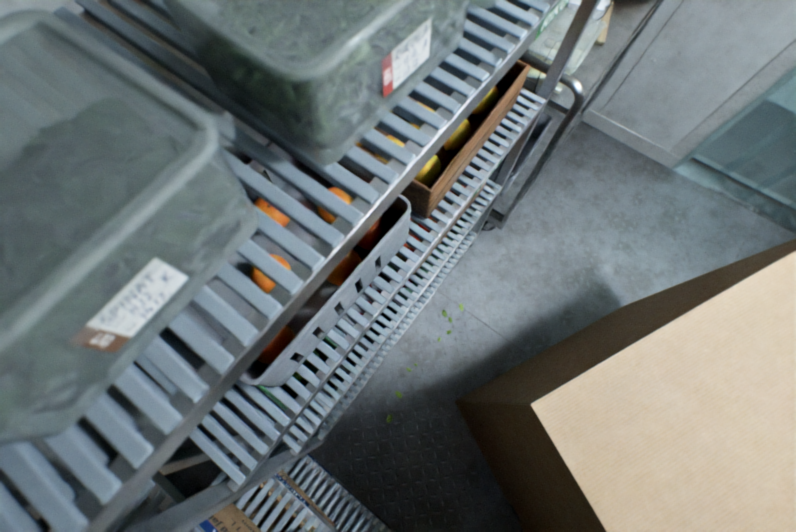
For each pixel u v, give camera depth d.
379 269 0.725
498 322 1.681
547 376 0.899
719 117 1.660
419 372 1.600
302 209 0.346
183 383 0.291
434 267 1.181
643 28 1.428
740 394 0.711
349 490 1.328
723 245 1.827
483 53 0.419
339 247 0.338
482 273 1.763
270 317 0.311
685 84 1.645
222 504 0.585
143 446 0.275
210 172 0.293
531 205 1.896
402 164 0.368
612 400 0.704
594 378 0.718
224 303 0.315
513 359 1.624
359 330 0.709
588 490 0.651
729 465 0.668
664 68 1.647
